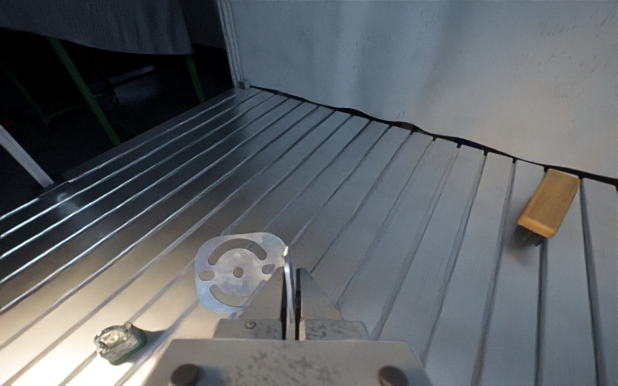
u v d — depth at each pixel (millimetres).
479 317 349
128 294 391
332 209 498
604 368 305
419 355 331
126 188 565
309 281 119
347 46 675
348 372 59
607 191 505
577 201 490
